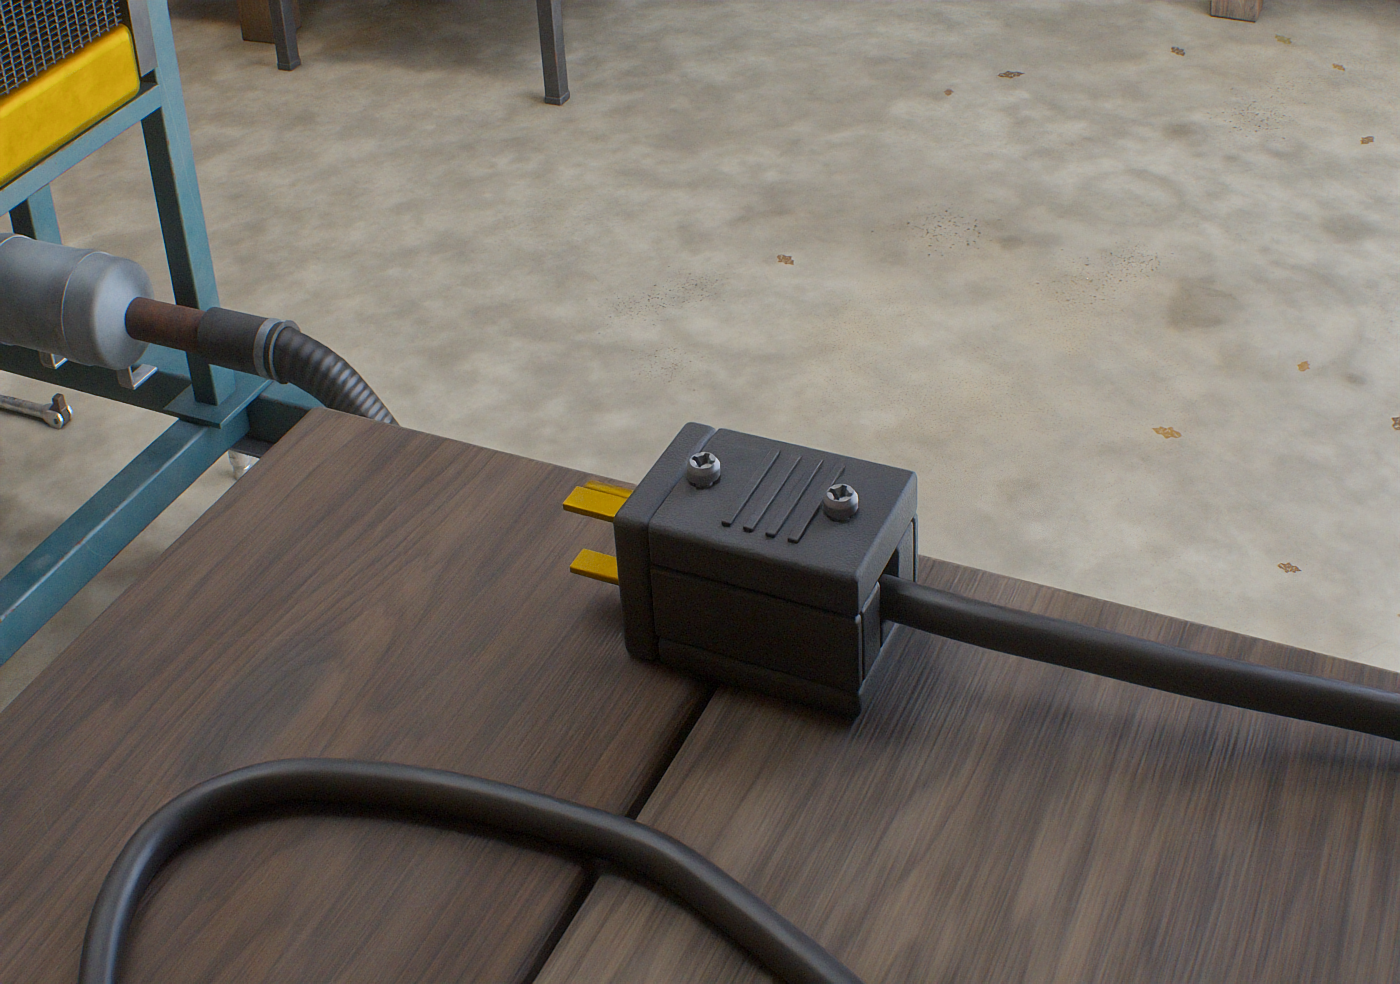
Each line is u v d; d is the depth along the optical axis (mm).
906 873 297
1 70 1484
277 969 290
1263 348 2184
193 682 351
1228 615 1783
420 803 313
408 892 302
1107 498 1960
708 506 333
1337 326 2214
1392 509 1900
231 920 299
